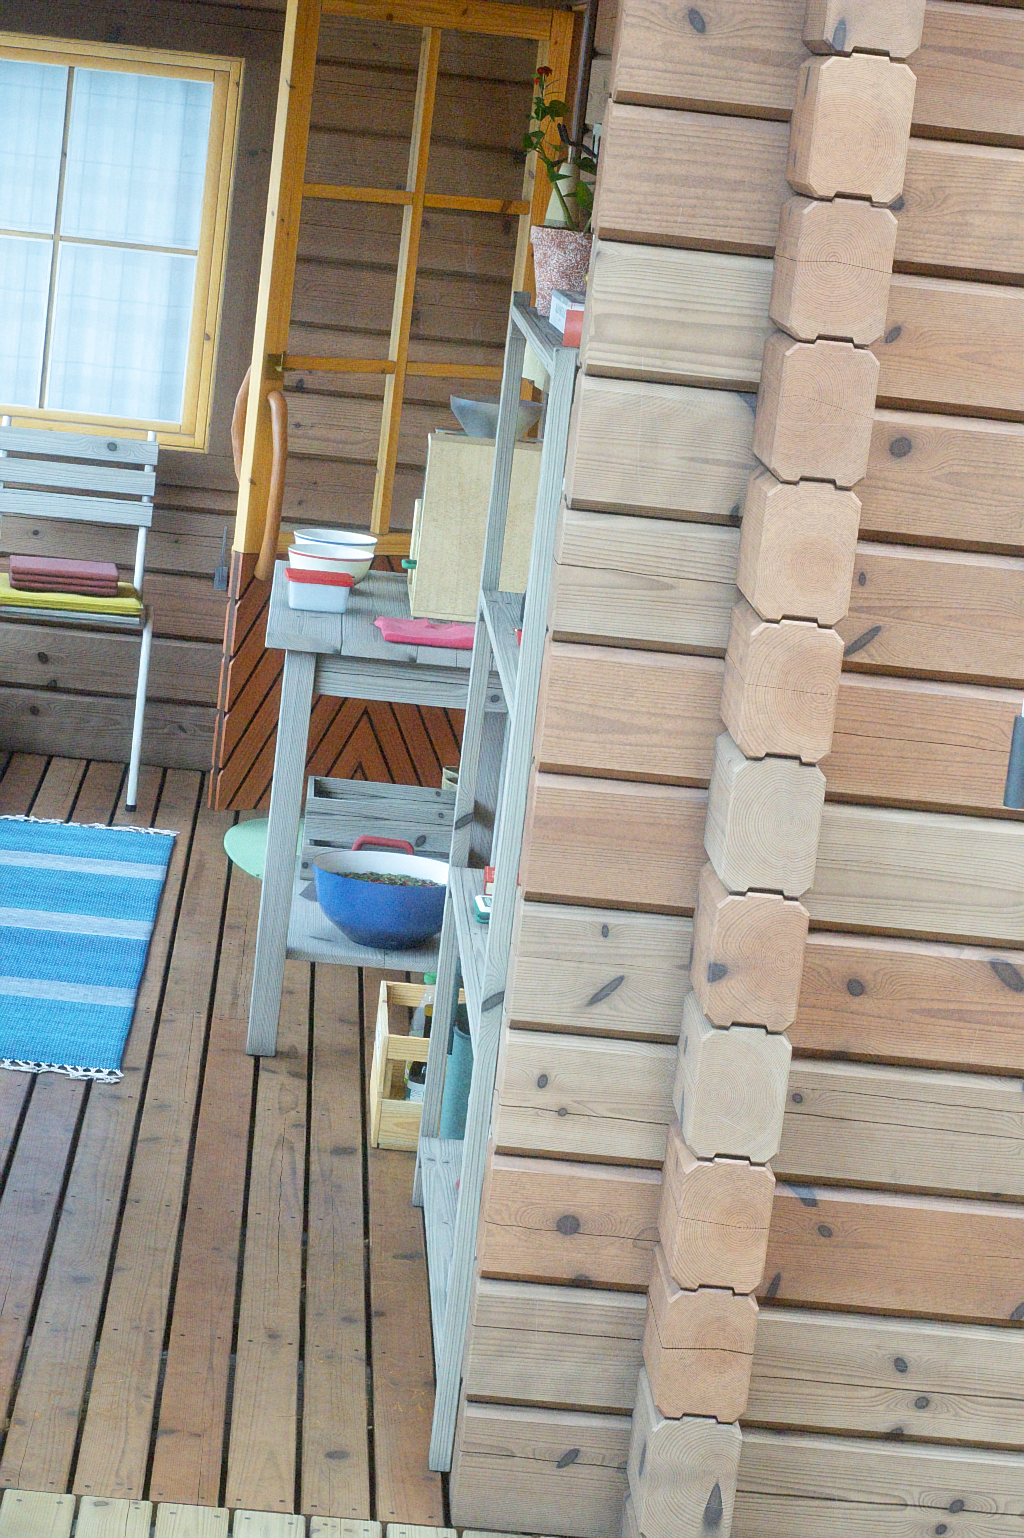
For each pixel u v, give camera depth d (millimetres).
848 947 4827
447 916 6223
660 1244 4877
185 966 7764
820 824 4578
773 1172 4878
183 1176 6334
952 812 4815
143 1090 7385
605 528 4716
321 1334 5629
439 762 9506
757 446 4648
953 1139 4879
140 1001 7445
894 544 4751
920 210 4662
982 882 4820
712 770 4775
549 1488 4941
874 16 4405
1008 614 4758
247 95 9528
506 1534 4943
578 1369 4913
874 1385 4935
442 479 7297
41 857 8588
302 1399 5561
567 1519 4949
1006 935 4834
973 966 4839
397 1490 5049
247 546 9014
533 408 7486
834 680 4540
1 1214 6022
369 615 7292
